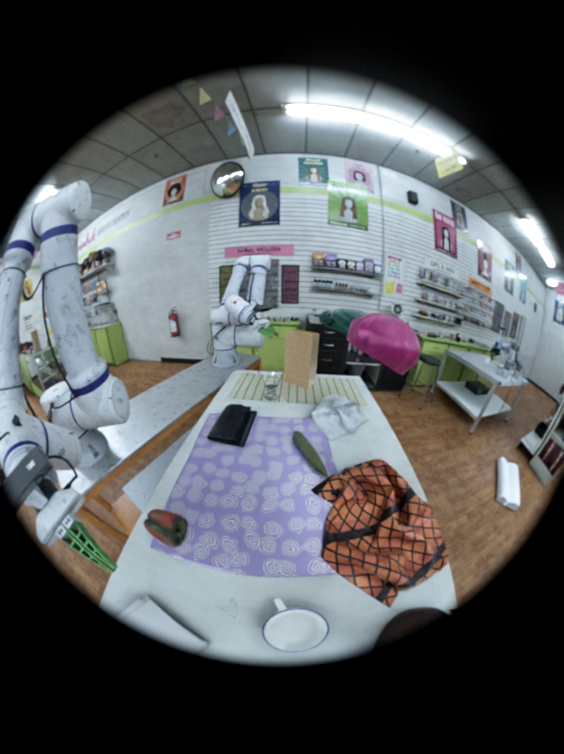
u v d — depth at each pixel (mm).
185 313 2629
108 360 2685
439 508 677
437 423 1532
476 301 1865
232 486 361
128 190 1439
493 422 1271
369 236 1926
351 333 454
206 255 2232
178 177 1594
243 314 829
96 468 342
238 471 404
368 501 310
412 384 2328
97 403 335
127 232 1998
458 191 962
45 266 118
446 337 2276
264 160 1508
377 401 2038
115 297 2555
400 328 362
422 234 1736
